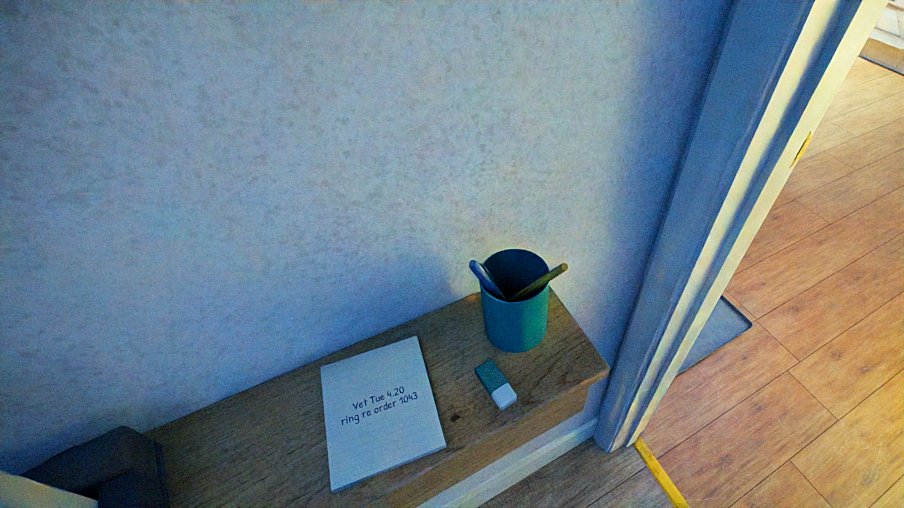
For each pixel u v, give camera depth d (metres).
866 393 1.381
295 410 0.419
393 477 0.382
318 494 0.371
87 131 0.238
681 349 0.834
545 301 0.427
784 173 0.528
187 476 0.378
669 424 1.298
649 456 1.232
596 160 0.474
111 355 0.335
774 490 1.183
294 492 0.372
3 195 0.238
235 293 0.354
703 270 0.643
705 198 0.533
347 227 0.367
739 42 0.410
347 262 0.392
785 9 0.371
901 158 2.280
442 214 0.412
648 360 0.833
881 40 2.953
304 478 0.379
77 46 0.214
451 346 0.471
